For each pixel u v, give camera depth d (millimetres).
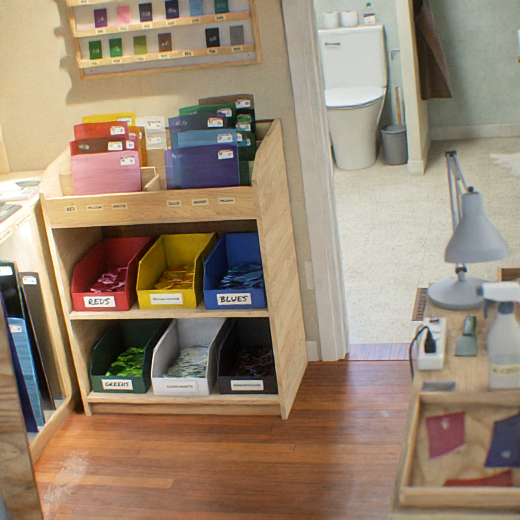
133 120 3526
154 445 3480
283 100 3523
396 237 4999
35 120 3805
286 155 3603
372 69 6275
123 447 3495
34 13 3629
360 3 6314
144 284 3576
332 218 3697
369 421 3424
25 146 3861
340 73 6340
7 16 3661
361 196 5666
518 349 1922
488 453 1792
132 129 3529
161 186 3438
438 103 6444
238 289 3392
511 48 6170
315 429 3428
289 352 3582
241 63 3483
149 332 3962
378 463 3177
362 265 4724
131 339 3999
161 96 3635
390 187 5746
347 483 3100
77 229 3671
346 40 6240
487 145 6278
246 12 3382
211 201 3258
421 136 5924
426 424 1919
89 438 3584
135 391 3681
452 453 1817
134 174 3421
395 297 4337
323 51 6309
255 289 3374
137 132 3526
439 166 5996
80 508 3174
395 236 5014
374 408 3500
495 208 5190
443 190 5572
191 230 3788
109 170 3444
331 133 6107
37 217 3491
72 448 3534
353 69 6307
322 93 3527
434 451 1828
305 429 3438
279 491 3115
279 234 3475
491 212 5143
